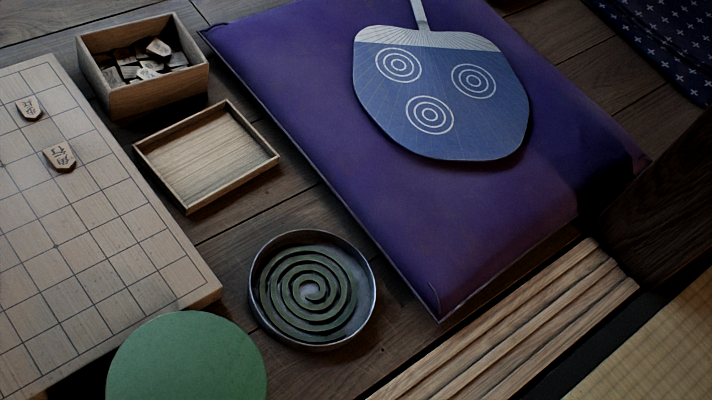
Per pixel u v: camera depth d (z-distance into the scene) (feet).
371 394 2.519
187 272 2.286
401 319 2.489
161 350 1.967
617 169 2.987
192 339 2.006
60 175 2.367
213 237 2.499
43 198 2.305
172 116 2.736
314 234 2.553
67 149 2.400
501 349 2.521
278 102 2.752
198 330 2.025
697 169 2.430
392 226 2.543
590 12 3.817
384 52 2.973
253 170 2.618
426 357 2.430
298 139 2.712
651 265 2.760
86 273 2.199
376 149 2.687
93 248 2.251
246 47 2.832
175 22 2.805
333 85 2.814
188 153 2.636
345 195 2.617
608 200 3.065
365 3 3.180
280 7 3.027
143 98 2.645
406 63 2.963
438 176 2.684
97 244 2.262
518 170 2.796
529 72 3.163
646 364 2.639
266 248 2.472
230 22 2.970
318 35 2.954
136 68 2.741
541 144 2.897
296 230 2.507
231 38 2.858
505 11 3.635
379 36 3.030
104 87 2.533
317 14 3.040
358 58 2.913
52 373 2.010
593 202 2.930
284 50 2.843
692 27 3.775
